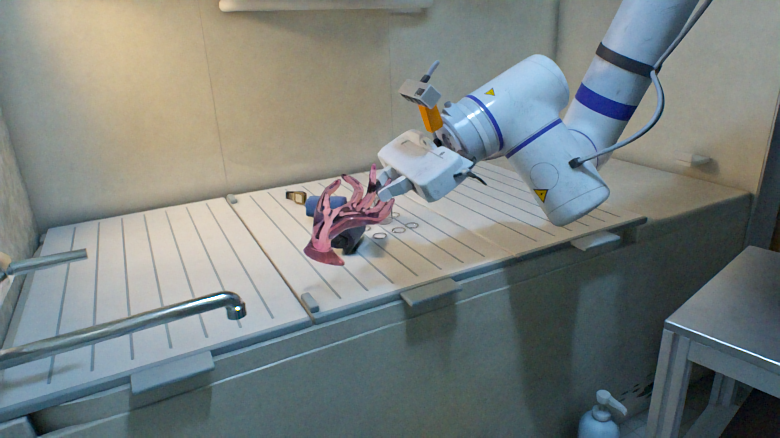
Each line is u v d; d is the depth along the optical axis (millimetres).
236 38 1241
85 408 631
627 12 753
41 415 625
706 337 754
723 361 746
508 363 994
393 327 825
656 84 740
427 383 901
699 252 1218
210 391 701
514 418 1056
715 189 1287
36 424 632
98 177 1186
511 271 924
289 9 1225
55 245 1056
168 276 904
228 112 1283
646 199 1235
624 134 1563
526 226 1064
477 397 979
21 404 601
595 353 1130
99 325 529
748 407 981
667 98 1417
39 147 1113
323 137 1425
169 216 1198
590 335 1100
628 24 752
